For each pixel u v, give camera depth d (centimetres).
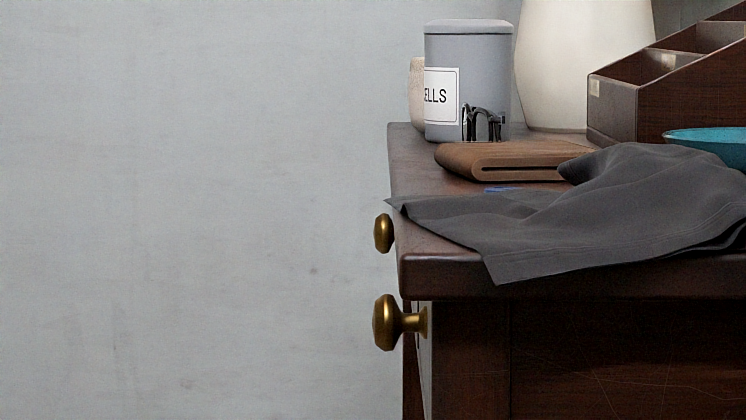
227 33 190.8
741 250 73.3
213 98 191.7
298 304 194.4
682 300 72.8
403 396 159.4
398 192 97.6
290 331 194.8
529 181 103.7
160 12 190.5
